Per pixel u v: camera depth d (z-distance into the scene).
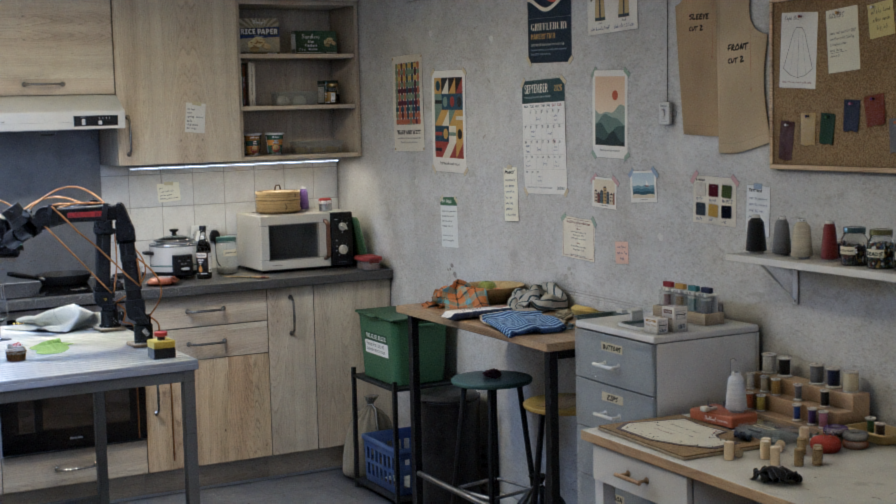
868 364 3.808
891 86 3.648
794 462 3.415
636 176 4.696
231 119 6.315
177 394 6.035
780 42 4.010
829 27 3.831
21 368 4.235
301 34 6.568
